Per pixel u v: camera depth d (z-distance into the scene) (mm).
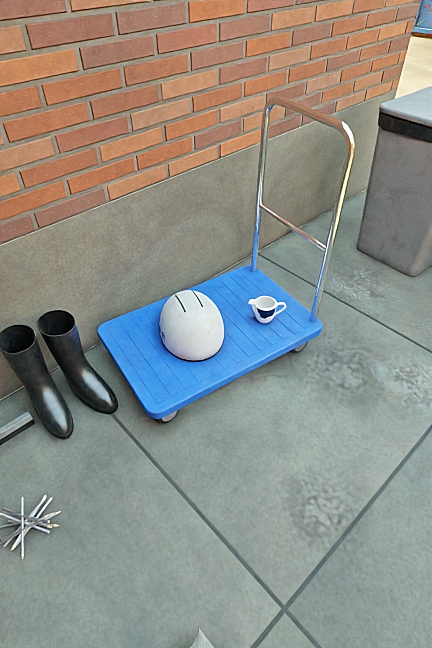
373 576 1079
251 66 1503
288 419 1420
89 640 988
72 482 1267
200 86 1398
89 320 1589
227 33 1365
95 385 1423
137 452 1337
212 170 1631
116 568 1097
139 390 1331
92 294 1534
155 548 1132
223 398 1485
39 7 982
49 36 1026
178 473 1285
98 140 1249
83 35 1076
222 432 1387
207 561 1107
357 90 2026
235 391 1506
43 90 1079
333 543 1138
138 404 1470
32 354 1280
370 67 2005
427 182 1684
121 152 1321
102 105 1203
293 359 1613
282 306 1611
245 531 1162
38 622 1014
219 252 1925
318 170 2142
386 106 1664
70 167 1232
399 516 1187
